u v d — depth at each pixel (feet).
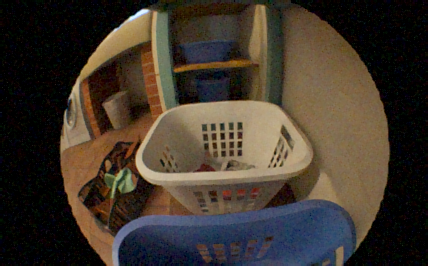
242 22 2.669
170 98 1.749
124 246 0.529
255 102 1.748
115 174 1.978
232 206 1.393
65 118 1.858
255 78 2.712
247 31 2.503
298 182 1.632
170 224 0.656
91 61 1.405
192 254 0.905
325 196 1.077
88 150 2.650
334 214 0.637
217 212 1.513
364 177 0.592
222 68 4.043
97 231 1.148
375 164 0.472
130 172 1.653
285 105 1.810
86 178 1.914
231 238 0.761
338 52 0.582
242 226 0.689
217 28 3.140
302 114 1.426
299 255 0.894
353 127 0.703
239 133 2.817
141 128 3.176
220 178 0.889
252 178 0.901
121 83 3.768
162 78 1.559
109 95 3.332
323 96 1.004
